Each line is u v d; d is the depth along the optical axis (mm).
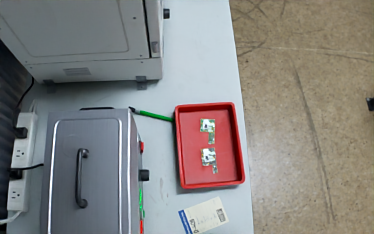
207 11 926
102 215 475
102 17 555
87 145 517
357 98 1853
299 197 1612
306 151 1710
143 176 665
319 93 1852
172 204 714
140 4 527
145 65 740
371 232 1542
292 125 1766
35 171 727
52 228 463
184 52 866
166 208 710
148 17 565
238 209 714
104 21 567
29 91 807
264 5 2098
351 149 1723
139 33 613
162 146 765
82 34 602
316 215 1576
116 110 542
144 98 810
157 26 594
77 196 451
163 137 773
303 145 1723
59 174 496
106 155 512
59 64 709
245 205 718
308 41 1998
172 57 859
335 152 1713
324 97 1843
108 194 488
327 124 1777
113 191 490
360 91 1874
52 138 518
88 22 566
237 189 732
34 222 681
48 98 801
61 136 520
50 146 513
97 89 815
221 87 830
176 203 715
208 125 782
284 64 1918
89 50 661
